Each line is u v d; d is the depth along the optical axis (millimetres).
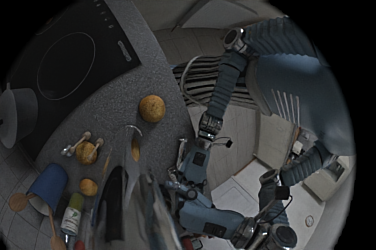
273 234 88
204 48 831
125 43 154
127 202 66
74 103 189
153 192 89
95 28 89
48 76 104
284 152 1291
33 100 100
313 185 796
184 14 368
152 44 180
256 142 2023
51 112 164
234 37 121
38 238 96
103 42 130
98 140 255
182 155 370
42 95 122
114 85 215
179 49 795
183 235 912
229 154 1920
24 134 106
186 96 538
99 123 250
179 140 364
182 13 350
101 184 87
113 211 59
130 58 184
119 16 89
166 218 72
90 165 298
